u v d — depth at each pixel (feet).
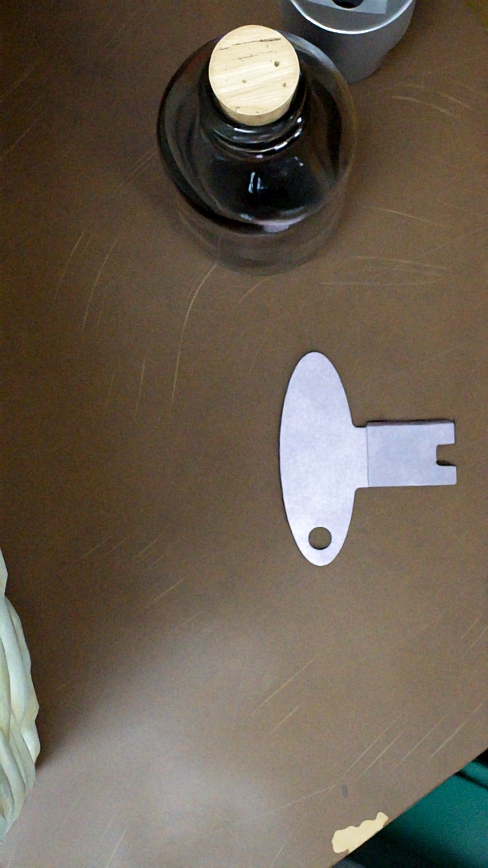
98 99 1.060
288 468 1.039
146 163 1.056
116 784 1.039
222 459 1.045
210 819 1.035
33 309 1.055
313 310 1.047
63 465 1.050
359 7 0.946
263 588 1.041
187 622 1.042
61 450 1.050
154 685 1.041
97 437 1.050
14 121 1.061
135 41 1.060
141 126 1.057
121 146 1.057
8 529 1.050
